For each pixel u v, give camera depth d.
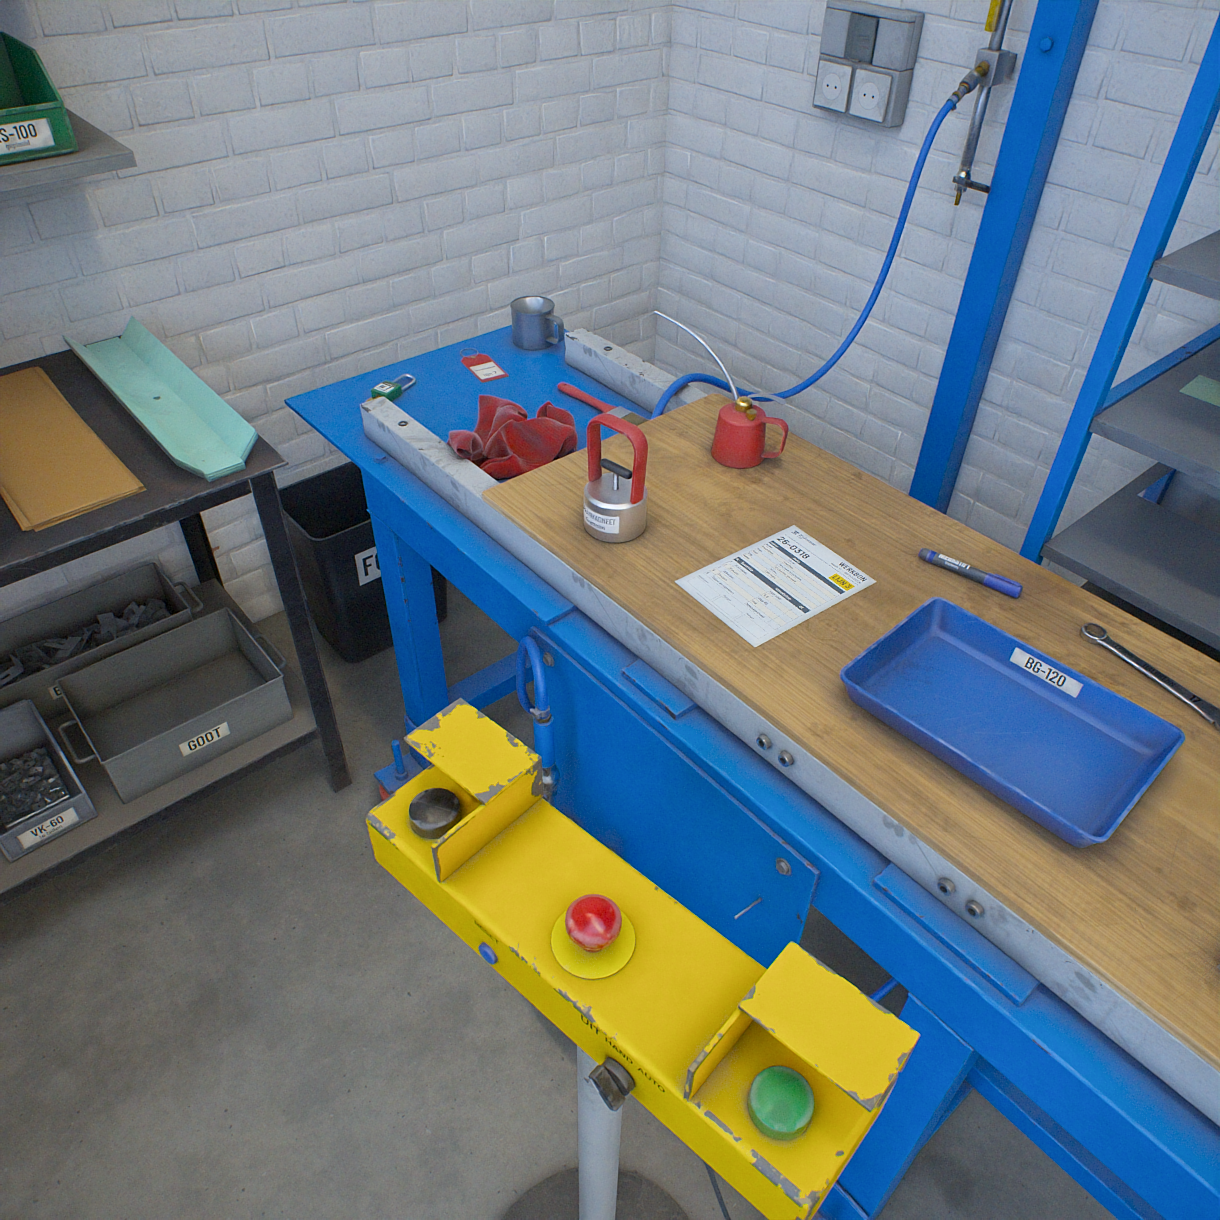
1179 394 1.391
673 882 1.271
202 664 1.974
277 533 1.563
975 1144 1.492
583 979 0.651
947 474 2.148
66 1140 1.470
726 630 1.129
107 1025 1.609
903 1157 1.121
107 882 1.818
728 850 1.119
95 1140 1.471
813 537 1.272
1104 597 1.733
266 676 1.916
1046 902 0.859
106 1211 1.397
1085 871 0.884
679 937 0.676
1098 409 1.333
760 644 1.111
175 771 1.746
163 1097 1.522
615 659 1.206
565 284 2.481
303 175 1.892
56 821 1.632
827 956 1.732
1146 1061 0.813
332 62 1.816
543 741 1.259
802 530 1.284
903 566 1.228
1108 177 1.680
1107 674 1.084
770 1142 0.574
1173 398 1.381
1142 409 1.354
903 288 2.098
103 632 1.957
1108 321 1.258
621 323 2.690
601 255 2.508
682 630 1.127
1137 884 0.875
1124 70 1.590
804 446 1.448
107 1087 1.532
